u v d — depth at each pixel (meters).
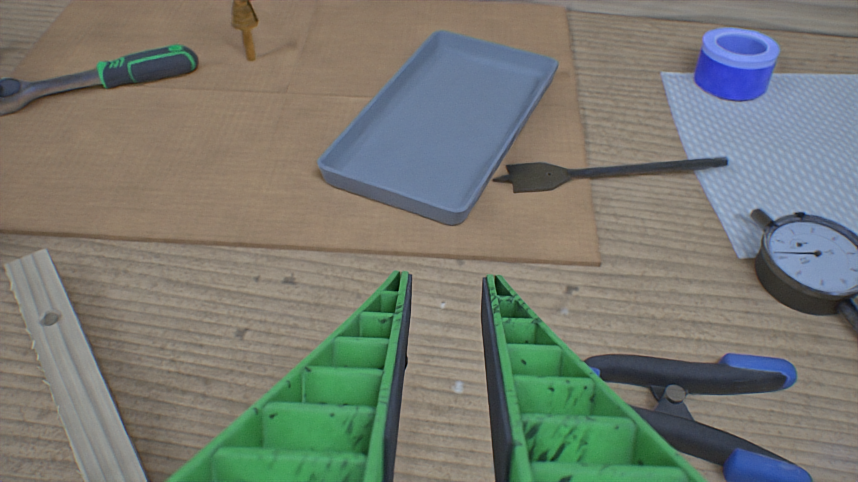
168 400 0.357
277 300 0.402
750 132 0.508
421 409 0.355
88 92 0.531
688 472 0.111
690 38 0.599
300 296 0.404
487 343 0.171
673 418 0.336
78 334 0.357
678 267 0.422
